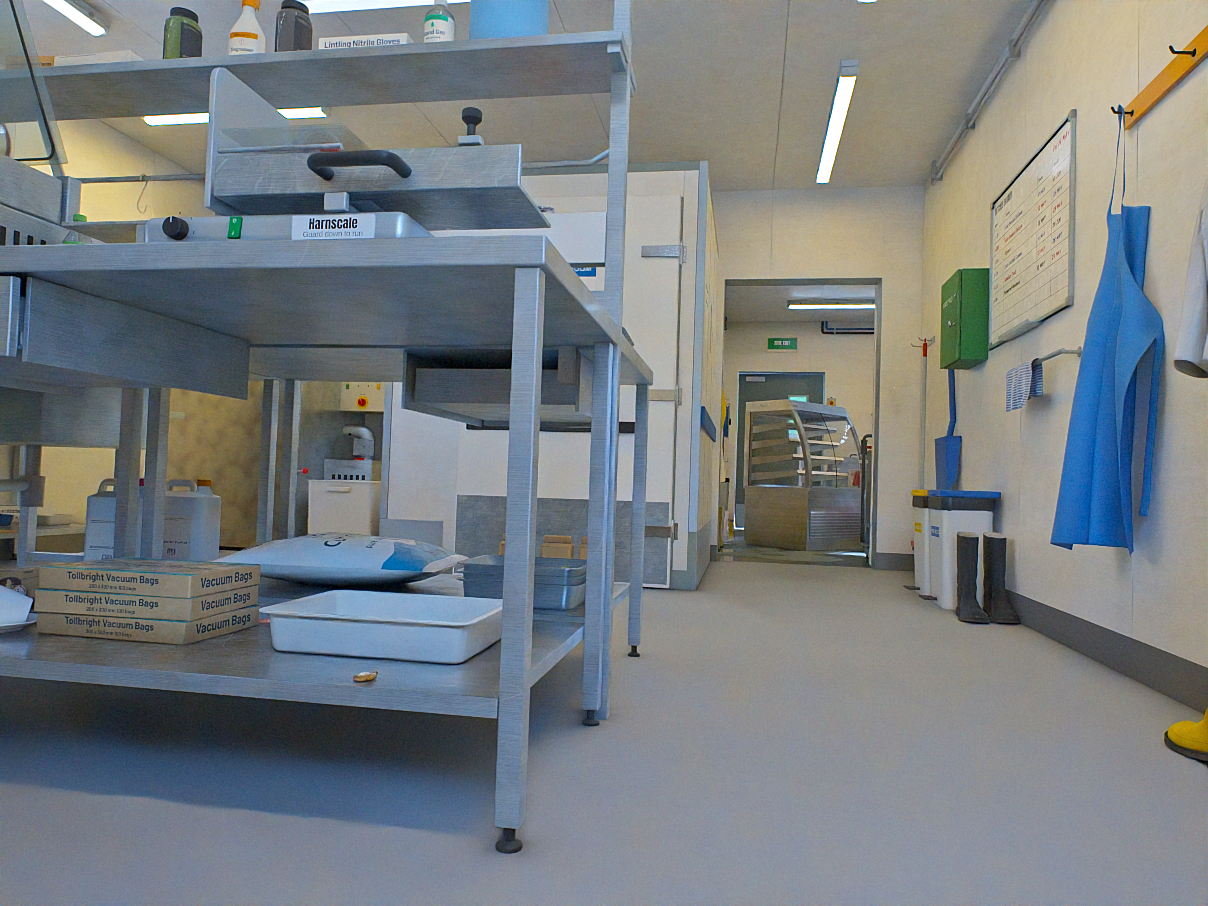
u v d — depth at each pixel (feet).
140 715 5.841
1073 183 9.976
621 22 6.300
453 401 6.912
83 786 4.515
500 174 4.413
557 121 16.159
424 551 7.622
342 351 6.937
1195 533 7.104
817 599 13.251
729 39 12.988
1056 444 10.359
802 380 35.069
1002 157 12.960
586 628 5.978
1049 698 7.230
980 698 7.147
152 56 14.142
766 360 34.843
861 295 29.654
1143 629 7.979
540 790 4.682
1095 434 8.364
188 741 5.318
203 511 8.578
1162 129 7.877
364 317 5.404
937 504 12.869
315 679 4.159
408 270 4.130
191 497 8.540
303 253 4.147
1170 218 7.679
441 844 3.950
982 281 13.487
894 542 18.655
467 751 5.307
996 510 12.765
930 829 4.321
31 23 13.213
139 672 4.257
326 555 7.259
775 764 5.258
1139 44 8.402
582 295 4.813
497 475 14.312
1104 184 9.150
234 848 3.835
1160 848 4.182
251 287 4.633
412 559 7.250
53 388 6.473
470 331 5.788
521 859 3.822
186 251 4.263
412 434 14.867
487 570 6.751
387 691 4.017
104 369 5.067
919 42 12.890
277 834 3.999
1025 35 11.668
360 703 4.039
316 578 7.302
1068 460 8.472
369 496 15.193
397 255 4.057
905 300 18.824
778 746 5.627
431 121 16.352
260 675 4.203
